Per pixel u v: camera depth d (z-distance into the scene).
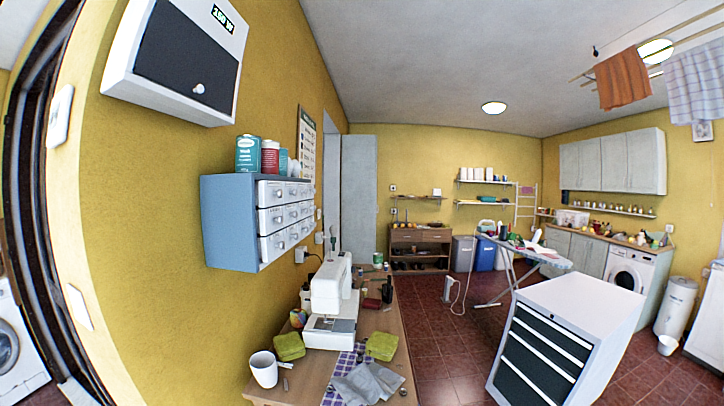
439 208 3.526
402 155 3.462
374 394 0.486
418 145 3.438
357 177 2.742
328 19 1.057
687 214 0.798
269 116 0.792
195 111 0.333
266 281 0.799
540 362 0.761
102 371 0.196
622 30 0.536
